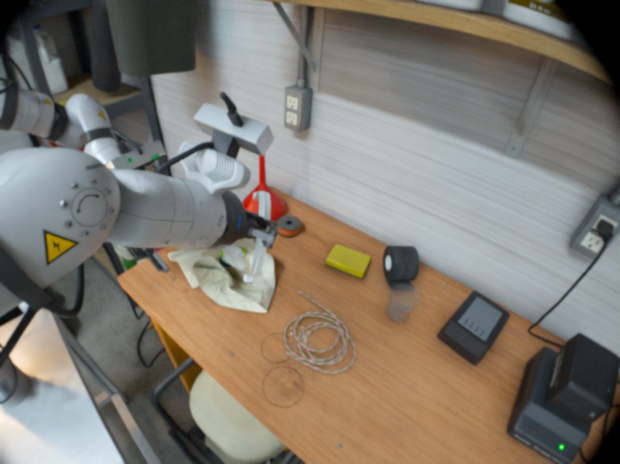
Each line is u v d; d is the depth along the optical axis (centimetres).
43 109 46.3
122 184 25.3
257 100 90.6
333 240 87.7
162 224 26.5
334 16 63.5
